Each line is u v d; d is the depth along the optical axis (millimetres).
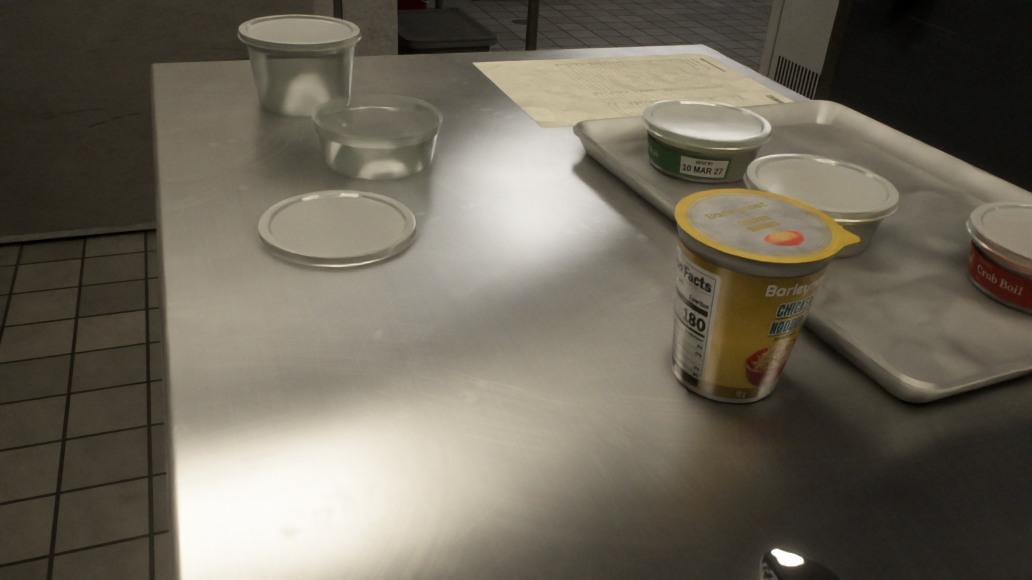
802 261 440
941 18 2348
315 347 525
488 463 446
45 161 2240
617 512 423
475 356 528
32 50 2099
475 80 1012
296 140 812
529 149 833
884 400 518
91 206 2341
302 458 440
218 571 375
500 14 5033
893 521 430
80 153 2261
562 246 663
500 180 764
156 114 846
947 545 419
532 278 617
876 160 864
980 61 2252
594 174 791
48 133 2208
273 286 583
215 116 852
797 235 466
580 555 397
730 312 465
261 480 425
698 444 471
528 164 801
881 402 516
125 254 2334
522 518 415
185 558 380
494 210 710
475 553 394
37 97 2156
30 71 2121
